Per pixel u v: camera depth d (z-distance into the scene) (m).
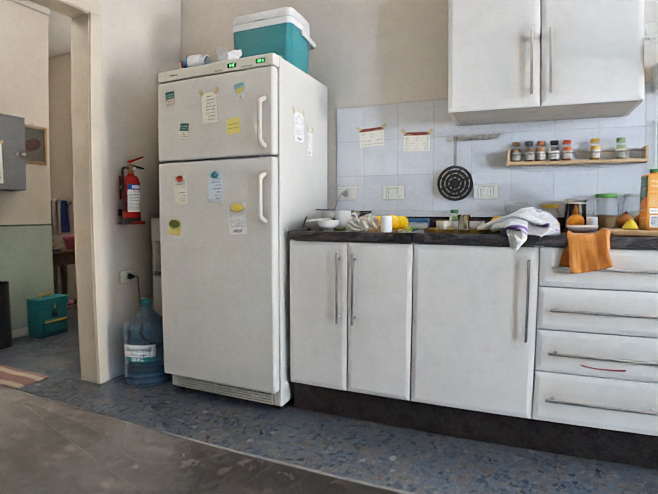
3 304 3.194
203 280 2.285
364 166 2.627
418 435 1.988
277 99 2.101
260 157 2.114
